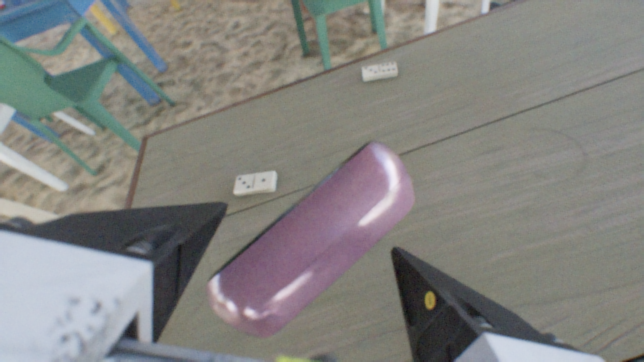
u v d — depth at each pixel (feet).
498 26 1.187
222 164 1.062
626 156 0.724
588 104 0.847
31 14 4.474
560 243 0.638
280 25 7.434
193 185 1.029
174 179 1.073
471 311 0.290
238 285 0.338
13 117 5.747
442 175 0.815
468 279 0.636
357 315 0.644
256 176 0.942
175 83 6.814
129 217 0.257
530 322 0.564
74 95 4.480
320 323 0.652
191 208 0.332
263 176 0.935
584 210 0.668
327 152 0.974
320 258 0.350
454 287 0.333
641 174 0.688
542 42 1.062
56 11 4.528
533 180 0.742
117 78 7.813
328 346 0.620
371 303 0.653
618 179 0.694
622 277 0.574
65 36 4.020
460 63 1.098
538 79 0.953
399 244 0.722
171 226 0.265
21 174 5.914
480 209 0.728
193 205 0.345
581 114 0.831
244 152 1.074
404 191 0.380
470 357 0.238
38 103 4.044
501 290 0.609
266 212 0.880
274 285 0.341
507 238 0.670
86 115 5.862
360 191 0.356
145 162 1.181
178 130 1.269
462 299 0.305
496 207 0.722
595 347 0.520
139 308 0.188
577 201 0.684
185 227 0.272
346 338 0.622
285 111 1.171
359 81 1.178
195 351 0.191
